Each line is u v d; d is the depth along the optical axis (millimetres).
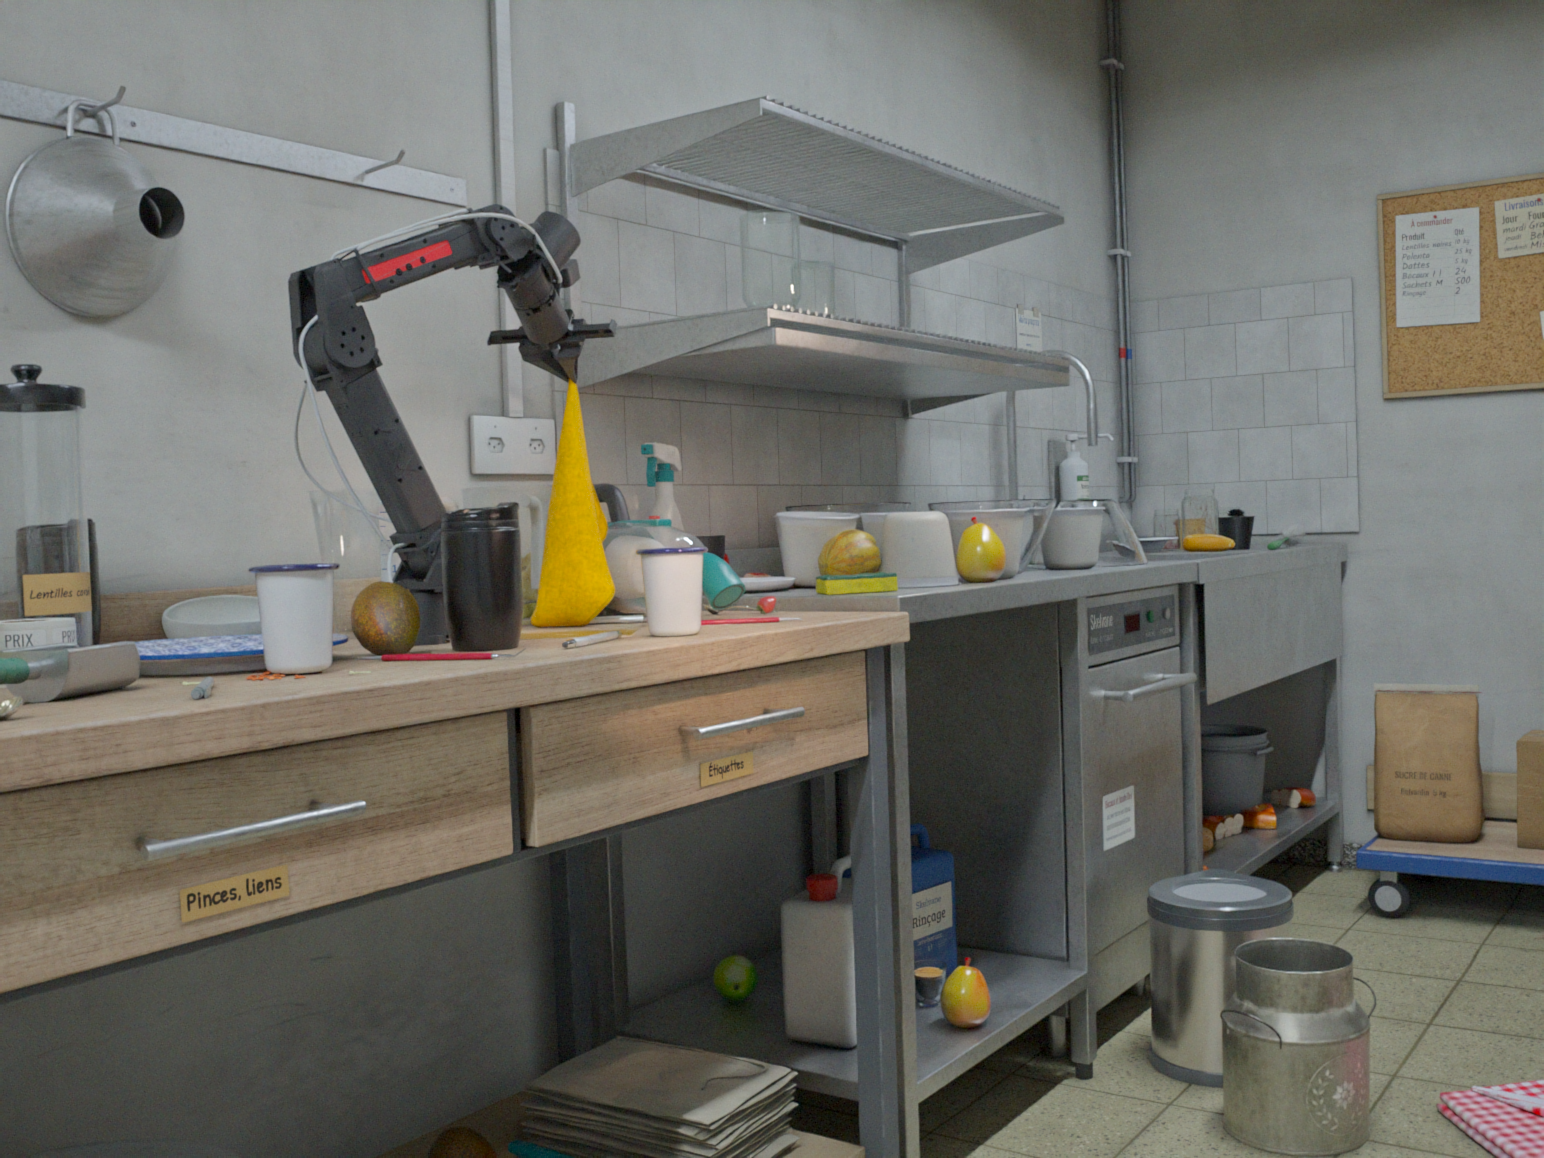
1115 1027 2866
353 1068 2031
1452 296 3822
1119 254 4247
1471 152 3789
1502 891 3726
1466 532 3843
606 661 1488
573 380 1935
